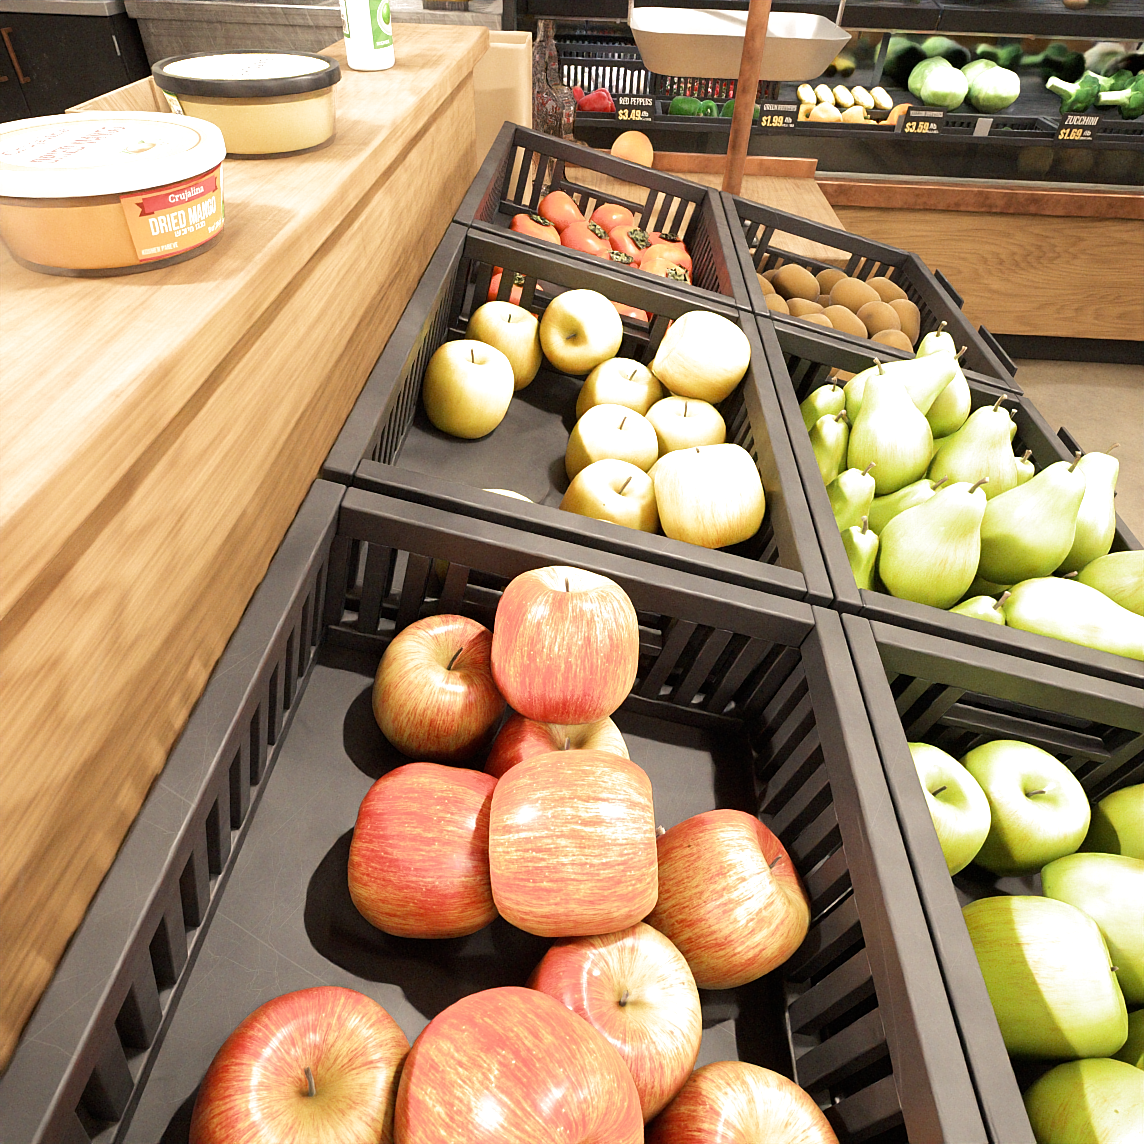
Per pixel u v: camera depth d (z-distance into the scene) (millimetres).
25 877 269
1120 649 495
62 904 289
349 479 421
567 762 324
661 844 374
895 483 633
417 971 351
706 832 360
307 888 365
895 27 2312
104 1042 230
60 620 279
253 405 424
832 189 2290
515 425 701
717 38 1135
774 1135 290
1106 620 494
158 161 334
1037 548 539
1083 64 2752
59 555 276
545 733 388
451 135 893
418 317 565
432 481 432
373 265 626
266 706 348
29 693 265
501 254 716
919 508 524
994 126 2493
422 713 389
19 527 228
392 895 322
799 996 374
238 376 404
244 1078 253
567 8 2332
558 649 359
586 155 1029
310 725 427
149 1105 293
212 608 392
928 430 629
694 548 453
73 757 291
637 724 489
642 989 315
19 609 258
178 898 278
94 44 2391
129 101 1299
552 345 698
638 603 431
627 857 299
